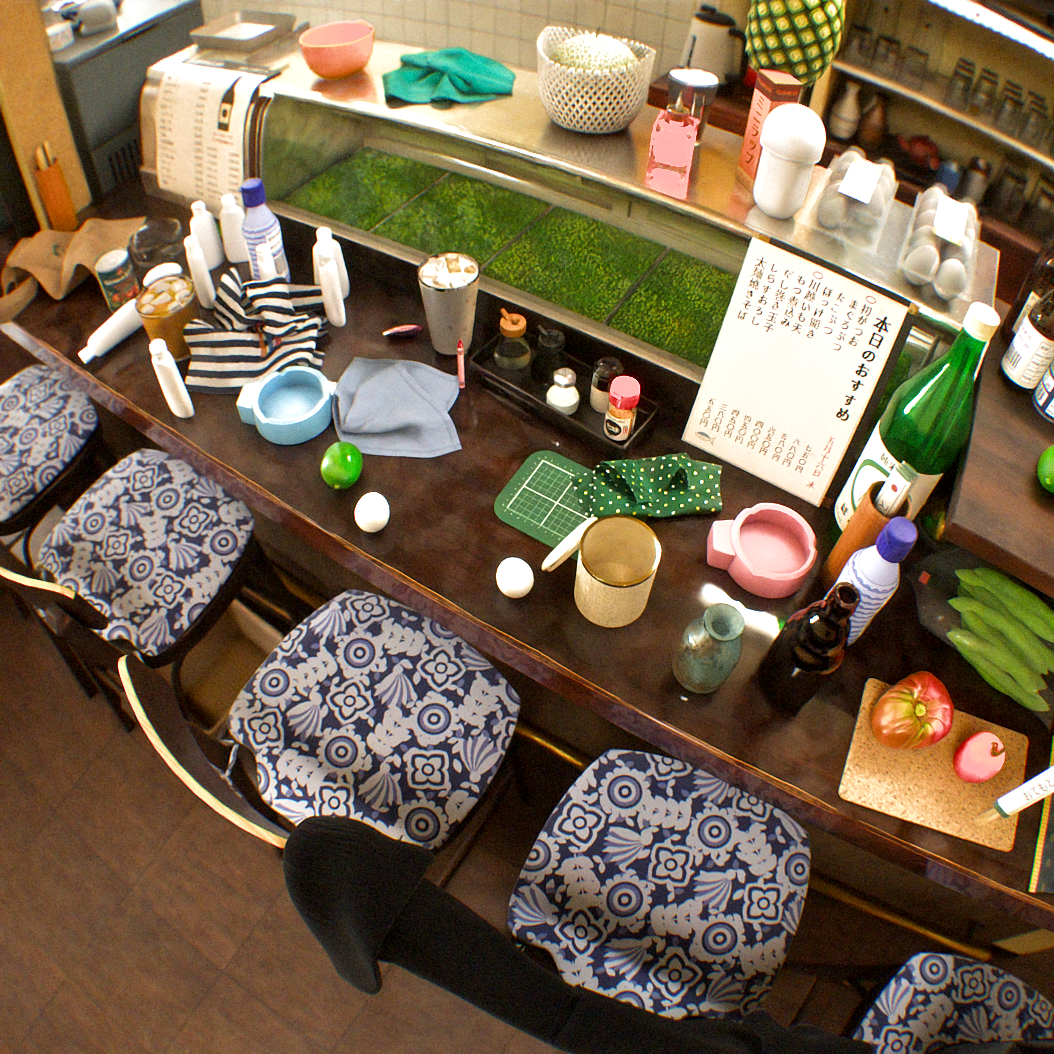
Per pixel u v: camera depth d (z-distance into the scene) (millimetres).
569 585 934
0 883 1397
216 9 2781
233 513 1312
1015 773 790
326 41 1173
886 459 835
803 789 790
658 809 1049
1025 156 1690
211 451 1028
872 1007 874
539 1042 1352
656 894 973
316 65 1119
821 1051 602
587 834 1023
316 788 1037
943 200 913
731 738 826
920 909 1401
